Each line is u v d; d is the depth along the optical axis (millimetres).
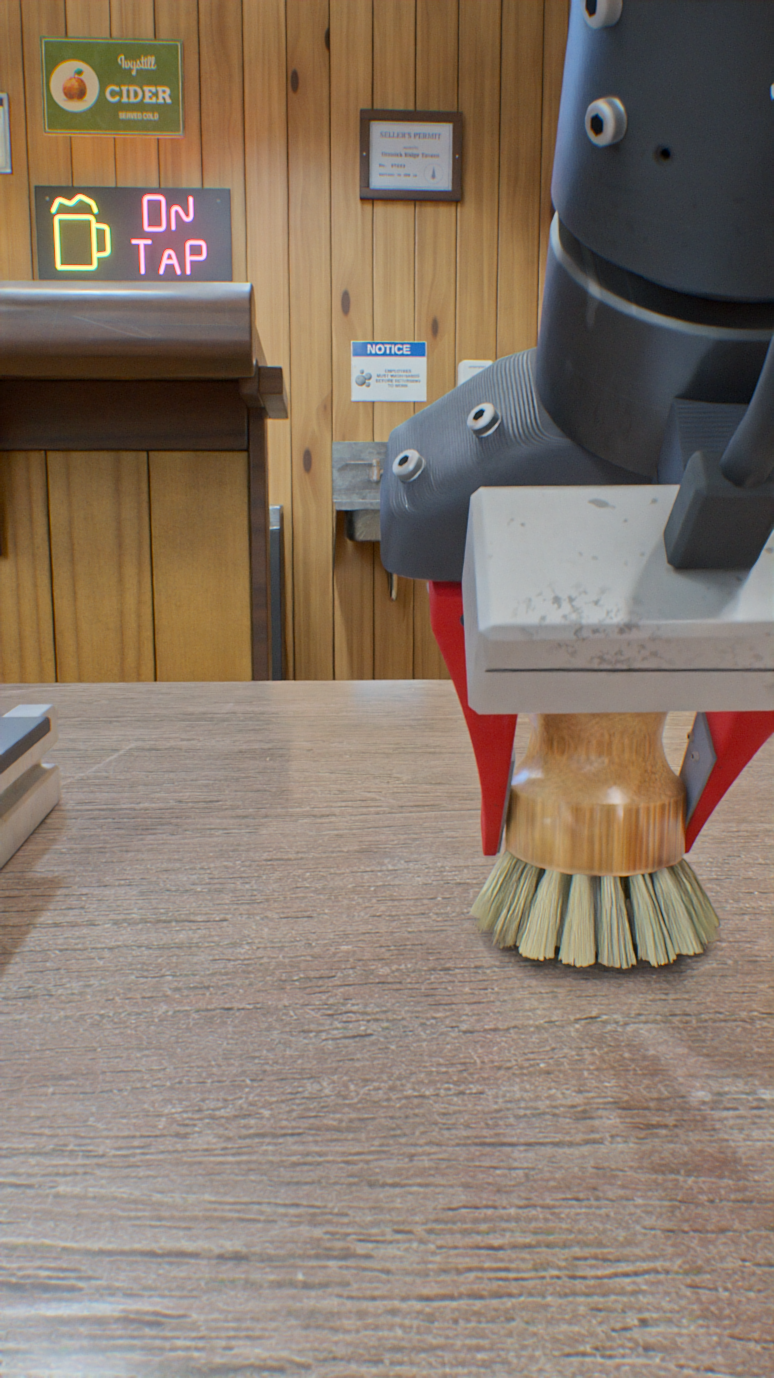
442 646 246
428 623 4117
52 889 359
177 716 638
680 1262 184
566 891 310
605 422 192
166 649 1576
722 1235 191
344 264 3894
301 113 3805
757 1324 171
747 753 282
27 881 366
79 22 3716
